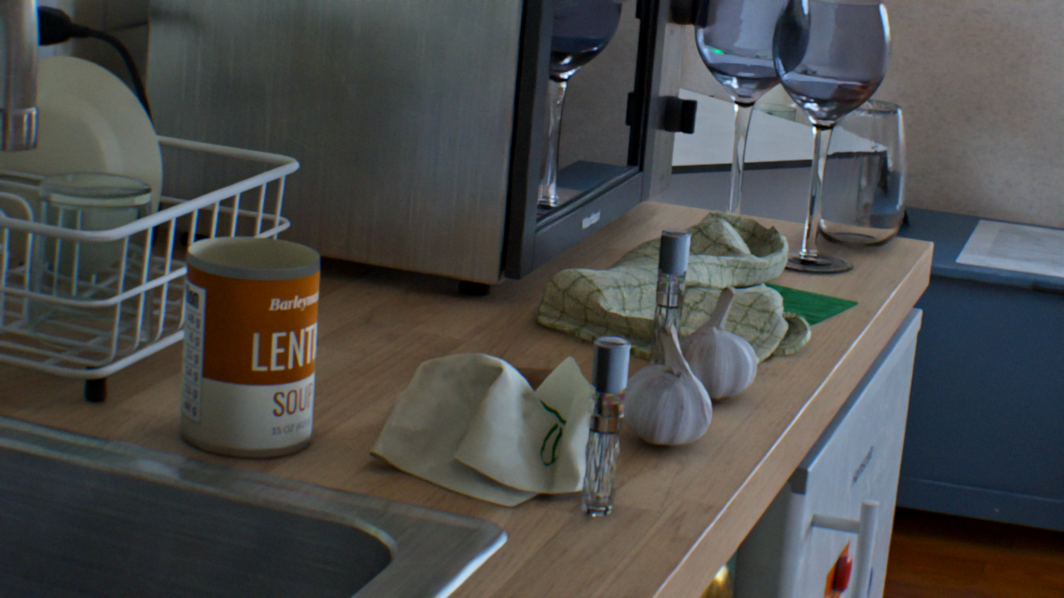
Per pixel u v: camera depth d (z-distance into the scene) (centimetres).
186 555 115.9
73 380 131.6
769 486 133.7
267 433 121.5
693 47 425.3
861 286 176.4
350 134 160.6
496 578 107.9
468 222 159.1
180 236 170.7
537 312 155.9
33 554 118.5
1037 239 394.1
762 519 148.0
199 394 121.4
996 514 372.6
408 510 115.2
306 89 161.1
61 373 125.6
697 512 120.4
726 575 133.3
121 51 157.2
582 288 153.0
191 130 164.0
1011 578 362.6
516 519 116.6
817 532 154.5
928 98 414.7
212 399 121.0
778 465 135.7
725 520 122.0
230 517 115.1
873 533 150.6
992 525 388.6
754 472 128.4
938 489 374.8
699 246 167.0
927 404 374.1
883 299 172.8
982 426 372.0
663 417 129.1
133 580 116.9
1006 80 410.5
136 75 157.2
